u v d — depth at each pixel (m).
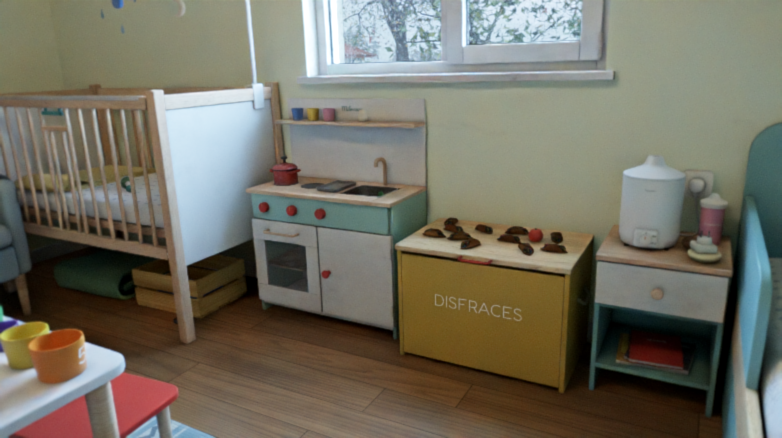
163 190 2.047
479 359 1.919
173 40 2.756
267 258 2.397
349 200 2.098
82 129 2.214
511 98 2.045
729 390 1.492
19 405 0.893
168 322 2.397
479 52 2.123
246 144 2.388
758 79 1.683
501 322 1.845
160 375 1.985
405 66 2.303
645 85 1.829
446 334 1.957
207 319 2.413
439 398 1.799
